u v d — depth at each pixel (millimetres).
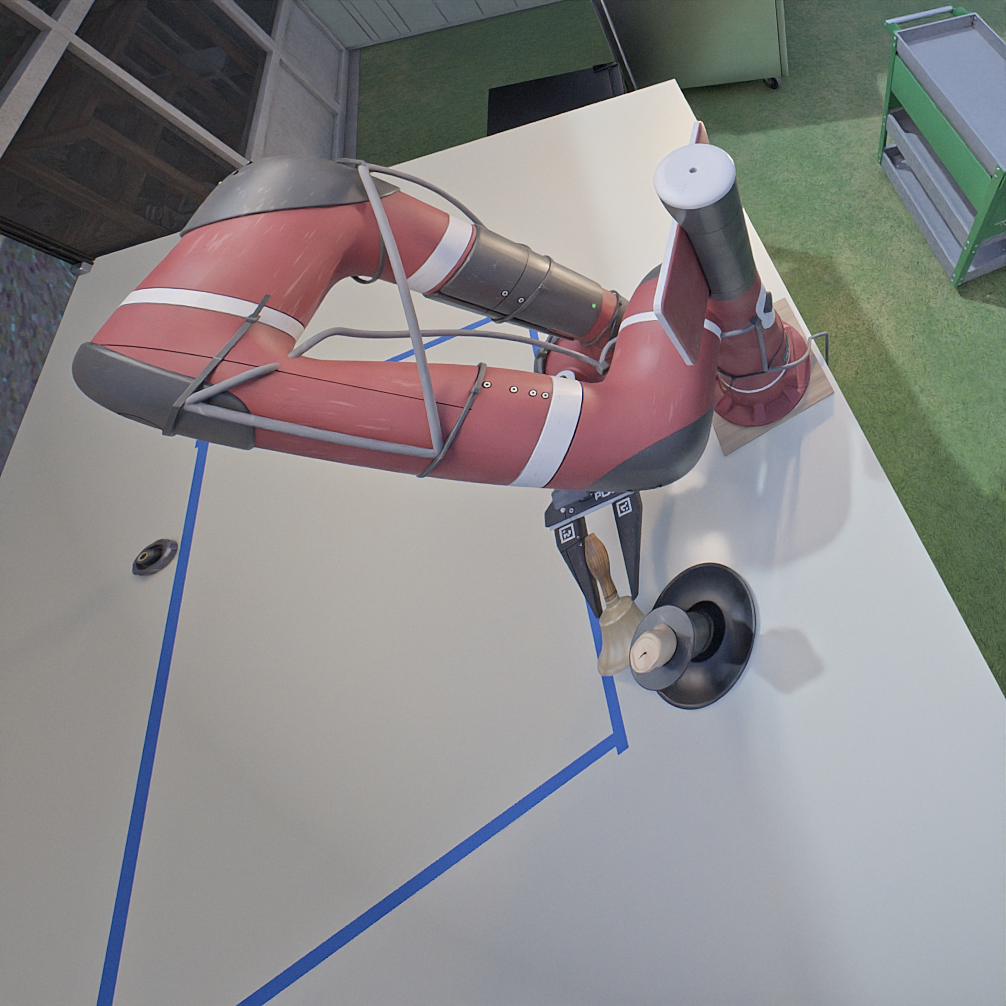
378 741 675
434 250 541
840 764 679
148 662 713
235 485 846
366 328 1018
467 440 465
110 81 1431
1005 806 662
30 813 627
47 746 661
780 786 665
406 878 608
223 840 620
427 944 580
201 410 365
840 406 960
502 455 482
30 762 652
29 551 783
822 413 951
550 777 662
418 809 641
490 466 479
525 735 684
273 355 402
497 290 588
